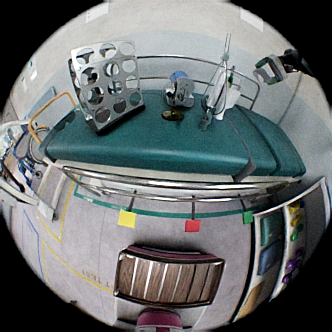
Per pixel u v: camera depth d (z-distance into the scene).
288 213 0.235
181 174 0.293
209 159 0.222
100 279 0.268
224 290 0.223
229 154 0.223
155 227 0.618
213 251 0.497
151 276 0.250
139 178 0.235
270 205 0.656
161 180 0.235
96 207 0.652
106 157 0.235
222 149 0.230
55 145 0.228
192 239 0.568
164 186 0.232
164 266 0.289
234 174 0.265
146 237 0.570
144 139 0.236
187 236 0.583
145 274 0.254
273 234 0.345
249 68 0.331
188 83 0.263
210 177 0.289
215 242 0.540
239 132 0.288
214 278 0.223
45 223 0.374
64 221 0.496
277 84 0.291
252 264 0.309
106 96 0.193
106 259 0.412
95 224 0.568
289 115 0.406
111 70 0.406
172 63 0.457
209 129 0.276
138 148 0.223
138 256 0.289
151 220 0.647
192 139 0.243
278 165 0.227
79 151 0.225
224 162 0.223
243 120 0.359
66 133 0.266
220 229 0.599
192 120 0.298
